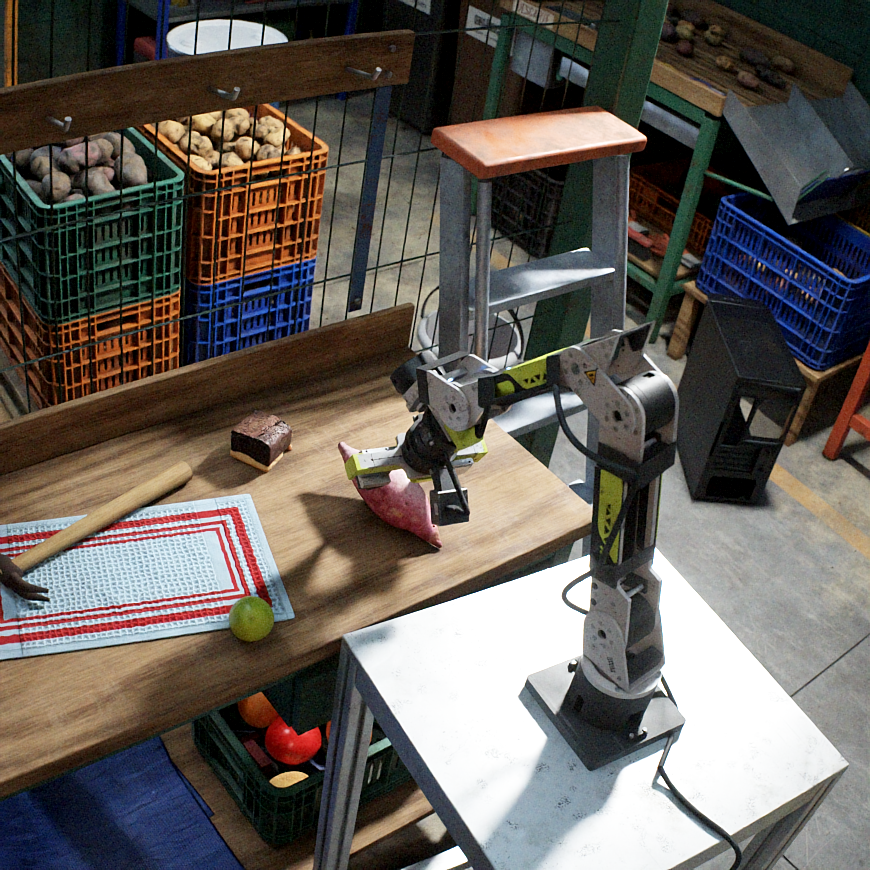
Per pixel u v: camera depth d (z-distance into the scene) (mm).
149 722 1165
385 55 1461
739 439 2824
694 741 1234
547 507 1552
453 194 1665
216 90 1301
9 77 3310
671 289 3453
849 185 3113
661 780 1183
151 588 1315
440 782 1145
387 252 3770
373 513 1488
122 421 1517
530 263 1881
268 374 1650
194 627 1278
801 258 2991
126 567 1334
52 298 2347
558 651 1320
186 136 2588
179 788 1820
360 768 1434
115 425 1513
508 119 1725
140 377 2627
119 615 1272
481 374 1254
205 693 1208
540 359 1106
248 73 1342
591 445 2125
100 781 1783
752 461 2871
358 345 1738
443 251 1723
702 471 2891
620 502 1084
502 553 1465
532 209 3843
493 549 1468
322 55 1397
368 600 1362
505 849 1087
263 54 1338
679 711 1249
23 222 2331
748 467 2887
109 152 2407
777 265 3077
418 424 1334
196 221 2509
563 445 3062
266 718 1886
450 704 1232
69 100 1202
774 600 2688
